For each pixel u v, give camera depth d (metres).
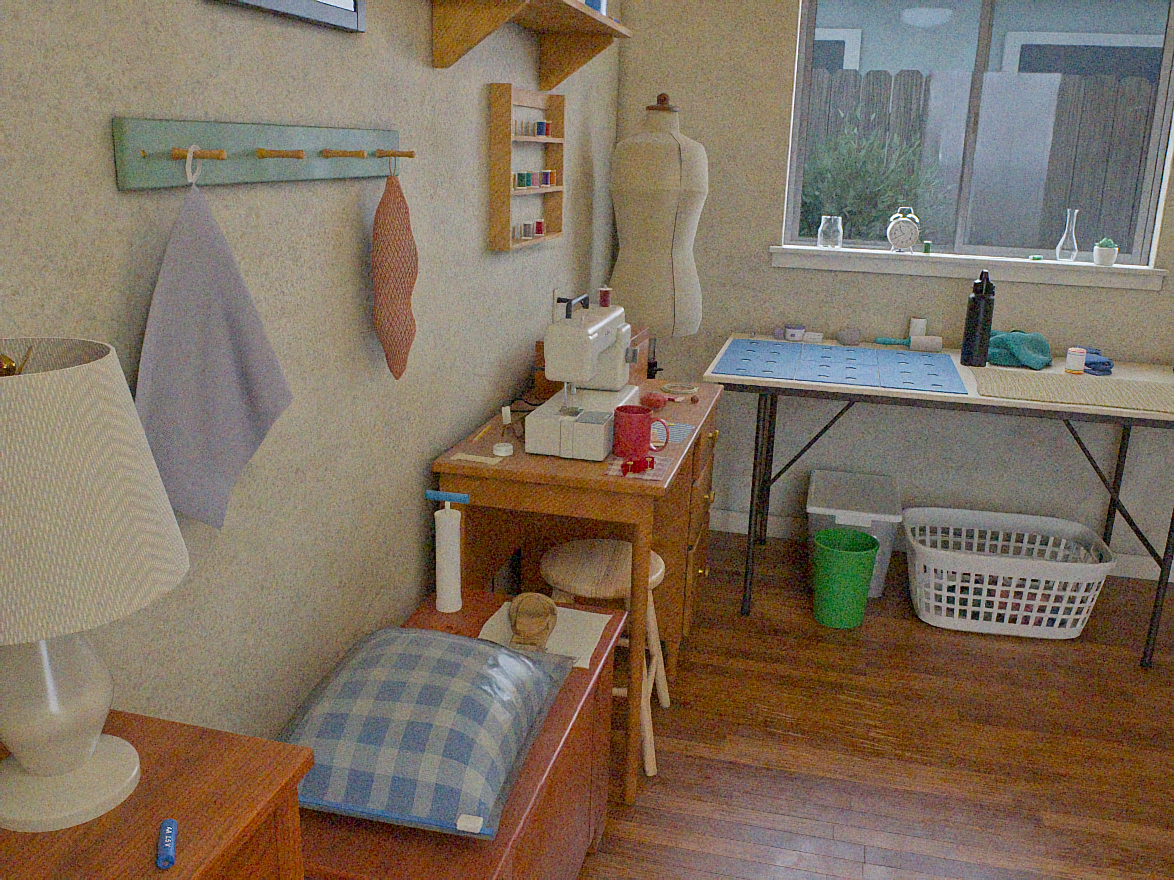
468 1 1.903
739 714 2.572
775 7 3.297
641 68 3.453
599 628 1.919
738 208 3.498
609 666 1.984
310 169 1.516
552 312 2.951
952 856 2.058
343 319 1.704
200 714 1.400
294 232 1.523
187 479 1.254
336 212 1.644
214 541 1.397
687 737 2.464
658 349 3.700
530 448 2.125
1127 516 3.061
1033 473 3.486
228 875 0.885
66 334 1.085
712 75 3.402
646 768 2.305
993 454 3.503
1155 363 3.295
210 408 1.280
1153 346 3.283
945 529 3.614
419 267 1.991
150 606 1.271
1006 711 2.614
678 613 2.662
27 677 0.843
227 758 0.971
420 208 1.967
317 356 1.630
